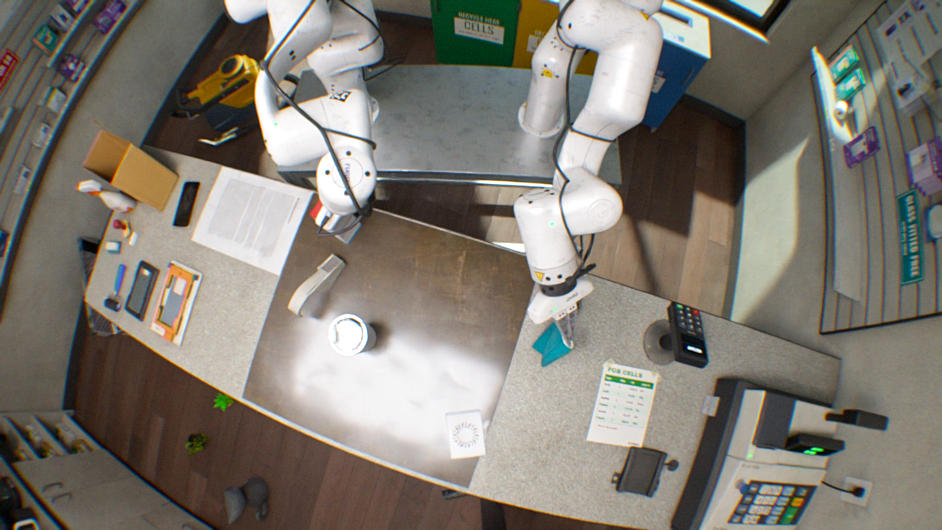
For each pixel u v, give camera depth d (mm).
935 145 512
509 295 989
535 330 972
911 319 638
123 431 1763
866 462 656
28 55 962
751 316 1586
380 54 836
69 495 1059
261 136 2129
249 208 1051
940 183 548
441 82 1113
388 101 1102
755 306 1574
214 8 2170
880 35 778
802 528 785
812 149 1308
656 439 905
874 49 830
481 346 964
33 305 1418
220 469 1737
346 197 476
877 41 804
